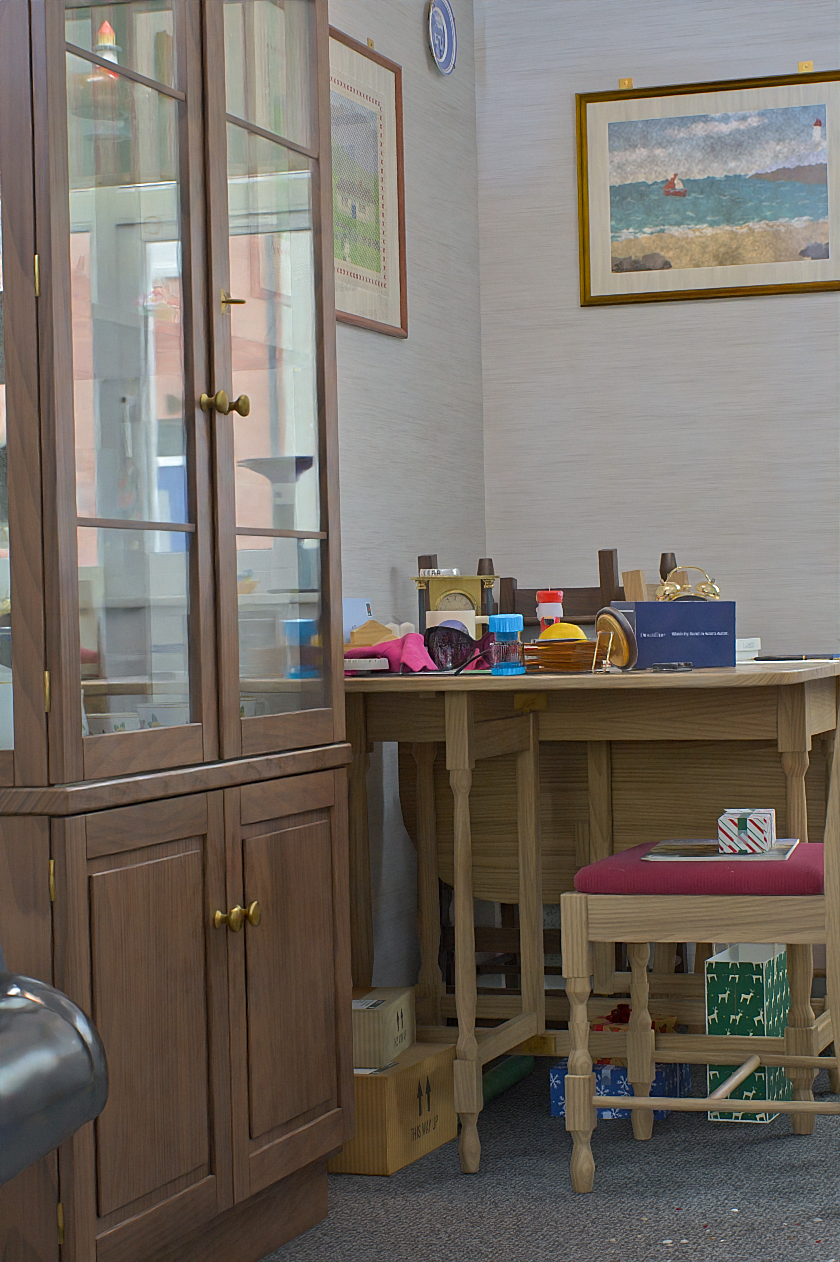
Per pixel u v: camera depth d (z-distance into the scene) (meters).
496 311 5.368
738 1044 4.095
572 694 4.178
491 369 5.373
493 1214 3.574
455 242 5.230
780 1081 4.243
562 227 5.320
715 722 4.102
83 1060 1.962
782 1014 4.266
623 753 4.602
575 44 5.306
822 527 5.153
